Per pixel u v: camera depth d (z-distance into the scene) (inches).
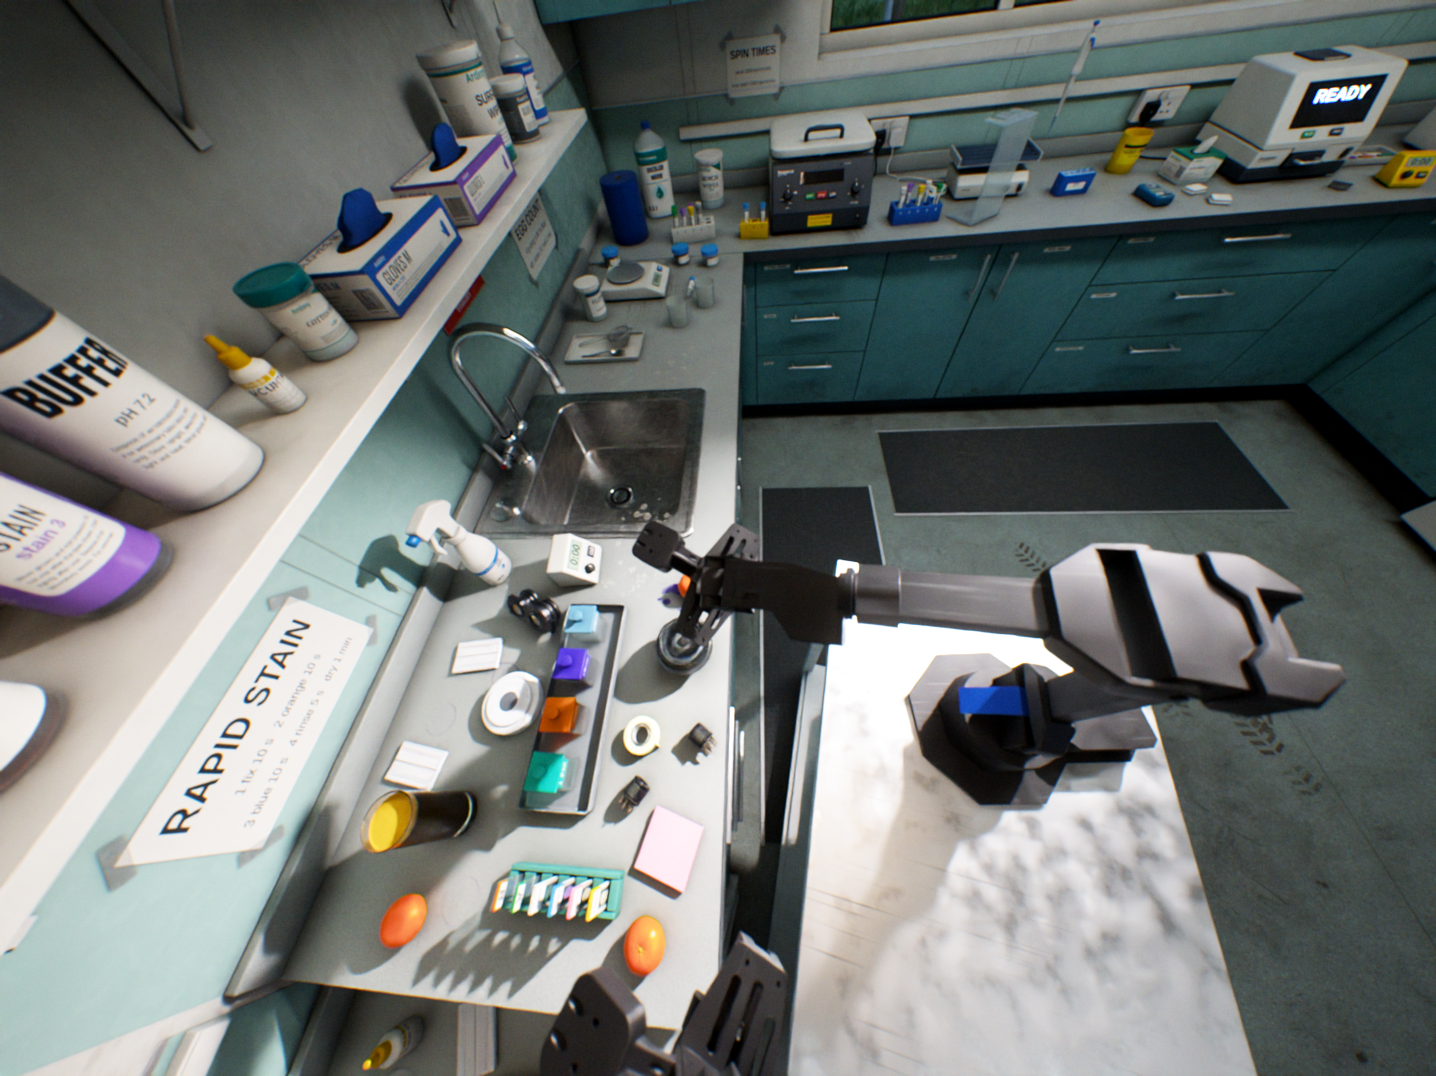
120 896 16.89
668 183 65.56
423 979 21.32
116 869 16.79
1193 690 9.48
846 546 71.66
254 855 21.34
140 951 17.42
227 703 20.26
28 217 14.91
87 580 12.66
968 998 18.61
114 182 16.91
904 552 70.12
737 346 47.79
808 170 56.18
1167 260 59.20
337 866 24.31
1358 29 54.96
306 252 24.05
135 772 17.32
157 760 17.95
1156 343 69.91
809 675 55.25
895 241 57.54
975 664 25.78
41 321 11.67
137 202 17.53
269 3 22.33
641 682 28.35
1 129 14.39
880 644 27.33
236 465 15.88
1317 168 54.66
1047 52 57.99
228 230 20.53
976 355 73.54
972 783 22.55
